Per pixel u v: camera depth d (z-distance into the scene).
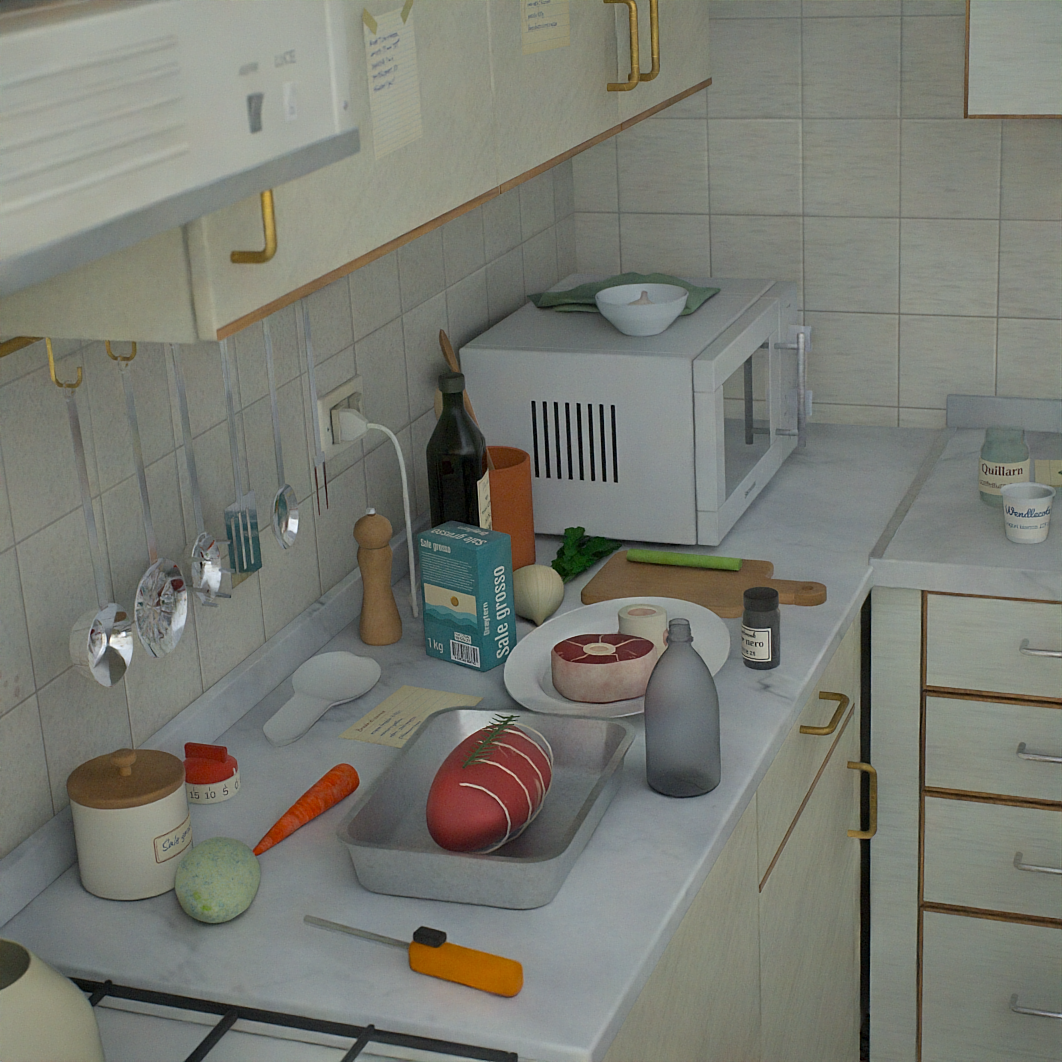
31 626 1.961
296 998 1.773
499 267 3.029
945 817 2.782
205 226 1.551
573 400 2.736
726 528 2.767
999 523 2.770
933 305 3.164
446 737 2.172
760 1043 2.337
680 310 2.767
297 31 1.377
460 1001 1.755
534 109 2.180
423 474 2.819
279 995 1.779
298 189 1.687
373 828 1.994
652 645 2.318
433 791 1.954
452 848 1.947
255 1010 1.732
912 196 3.120
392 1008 1.750
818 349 3.252
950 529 2.758
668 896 1.903
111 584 2.090
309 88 1.399
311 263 1.718
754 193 3.205
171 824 1.941
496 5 2.060
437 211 1.958
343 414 2.517
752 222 3.222
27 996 1.569
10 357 1.899
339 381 2.552
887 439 3.181
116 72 1.174
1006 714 2.701
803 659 2.401
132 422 1.971
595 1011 1.730
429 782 2.131
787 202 3.191
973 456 3.048
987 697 2.705
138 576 2.138
